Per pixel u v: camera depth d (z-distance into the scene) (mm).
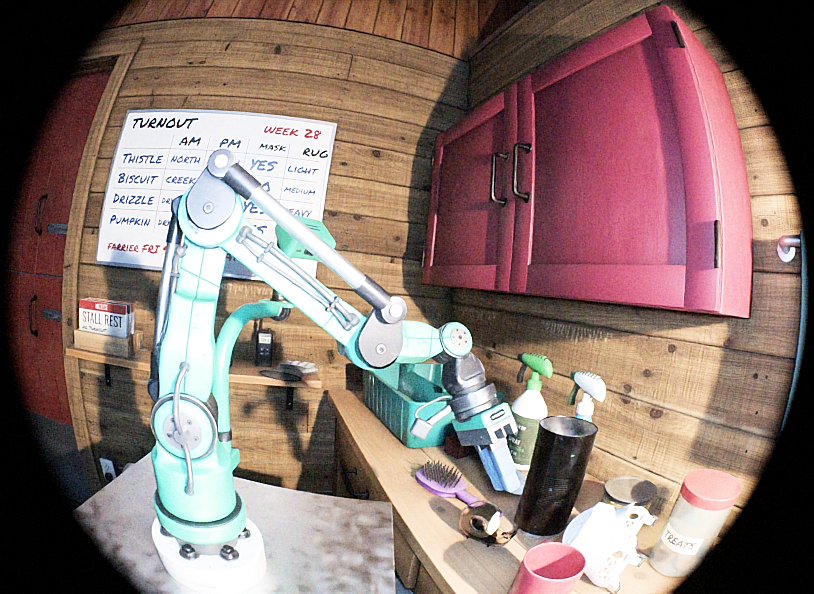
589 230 560
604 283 515
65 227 972
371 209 1356
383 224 1375
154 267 1074
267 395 1255
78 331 819
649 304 429
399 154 1382
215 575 245
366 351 341
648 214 441
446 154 1115
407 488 656
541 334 969
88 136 905
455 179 1045
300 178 1247
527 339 1024
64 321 921
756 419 346
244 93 1156
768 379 340
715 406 445
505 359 1112
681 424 512
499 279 794
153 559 254
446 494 630
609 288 504
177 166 1082
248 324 1224
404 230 1405
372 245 1365
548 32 929
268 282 320
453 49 1446
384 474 708
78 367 949
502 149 821
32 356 912
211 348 299
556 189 642
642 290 442
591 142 550
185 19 1007
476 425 375
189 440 274
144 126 1011
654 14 345
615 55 464
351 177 1331
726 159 341
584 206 572
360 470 865
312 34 1221
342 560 371
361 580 335
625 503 442
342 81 1284
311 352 1307
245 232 300
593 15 721
